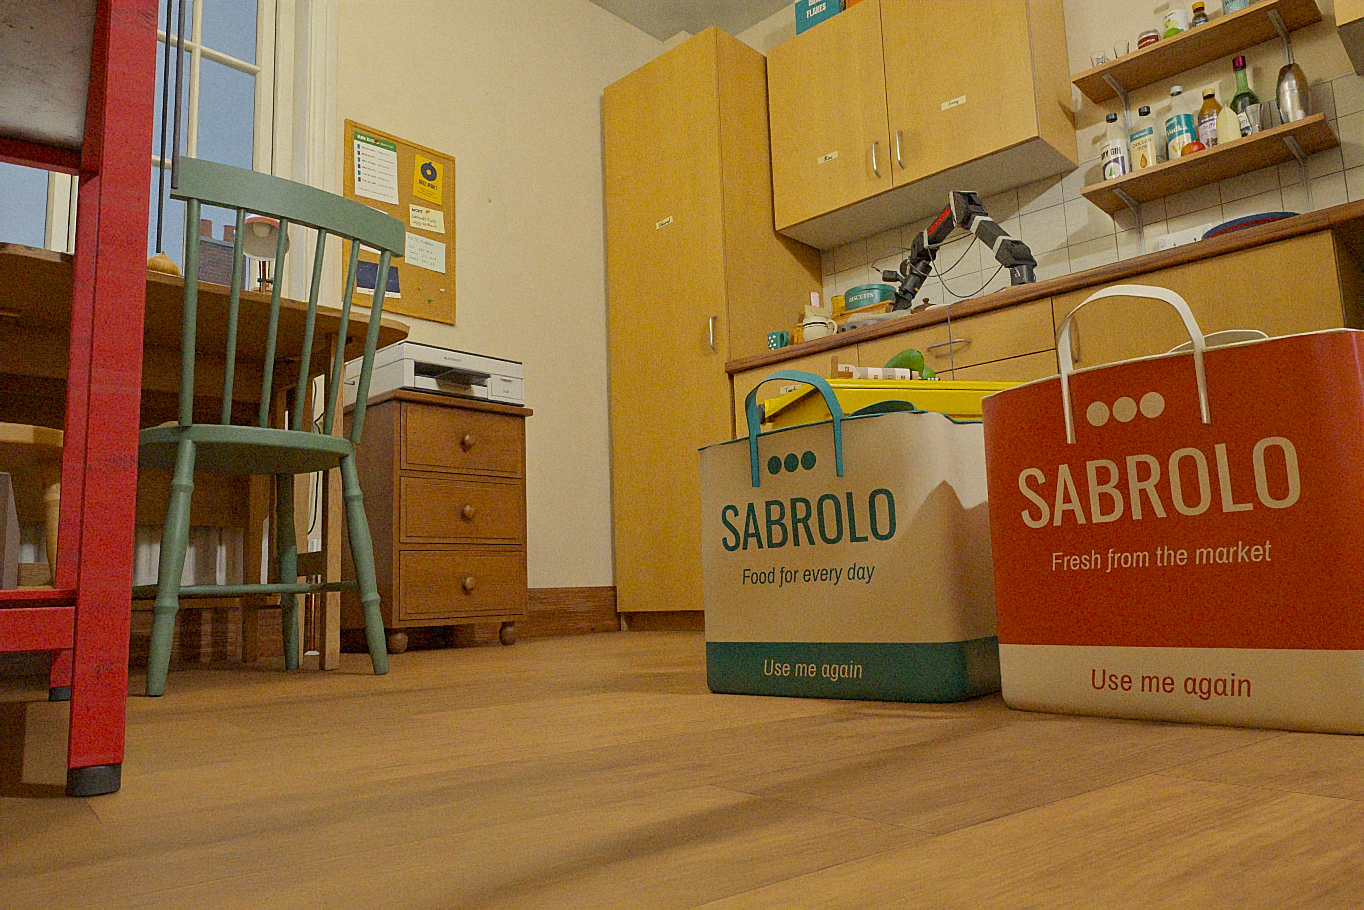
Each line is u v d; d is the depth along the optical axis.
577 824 0.545
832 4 3.590
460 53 3.362
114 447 0.716
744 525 1.205
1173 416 0.850
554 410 3.474
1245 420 0.807
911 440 1.075
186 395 1.596
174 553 1.543
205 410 2.338
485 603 2.657
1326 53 2.607
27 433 1.562
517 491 2.786
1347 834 0.465
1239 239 2.159
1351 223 2.041
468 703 1.216
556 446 3.459
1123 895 0.388
